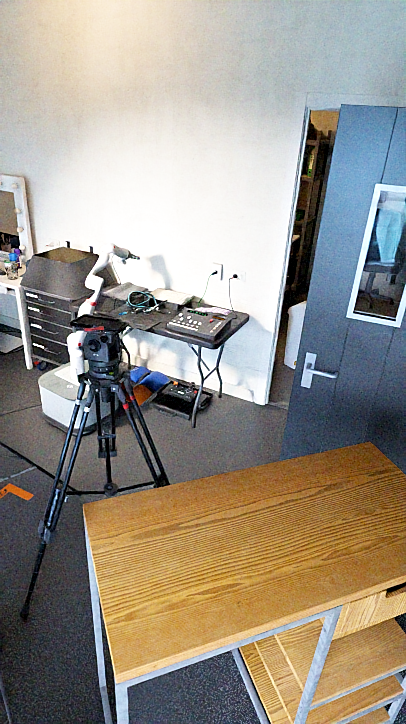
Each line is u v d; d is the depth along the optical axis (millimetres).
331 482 1500
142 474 2898
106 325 1715
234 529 1309
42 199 3837
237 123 2888
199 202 3218
